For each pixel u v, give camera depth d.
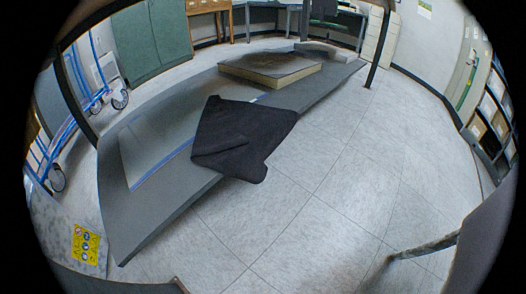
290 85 0.515
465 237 0.078
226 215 0.448
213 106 0.414
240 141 0.321
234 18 1.986
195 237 0.396
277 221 0.440
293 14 2.362
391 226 0.402
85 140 0.695
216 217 0.442
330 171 0.552
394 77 1.468
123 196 0.238
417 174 0.532
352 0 1.260
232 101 0.434
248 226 0.429
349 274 0.324
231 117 0.383
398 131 0.723
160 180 0.272
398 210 0.436
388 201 0.463
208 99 0.428
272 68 0.520
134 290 0.130
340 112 0.792
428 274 0.237
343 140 0.654
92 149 0.621
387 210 0.442
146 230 0.203
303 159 0.586
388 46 1.359
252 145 0.330
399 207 0.443
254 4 1.712
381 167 0.561
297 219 0.444
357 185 0.512
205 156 0.309
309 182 0.524
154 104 0.470
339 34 2.152
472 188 0.414
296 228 0.426
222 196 0.487
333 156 0.596
